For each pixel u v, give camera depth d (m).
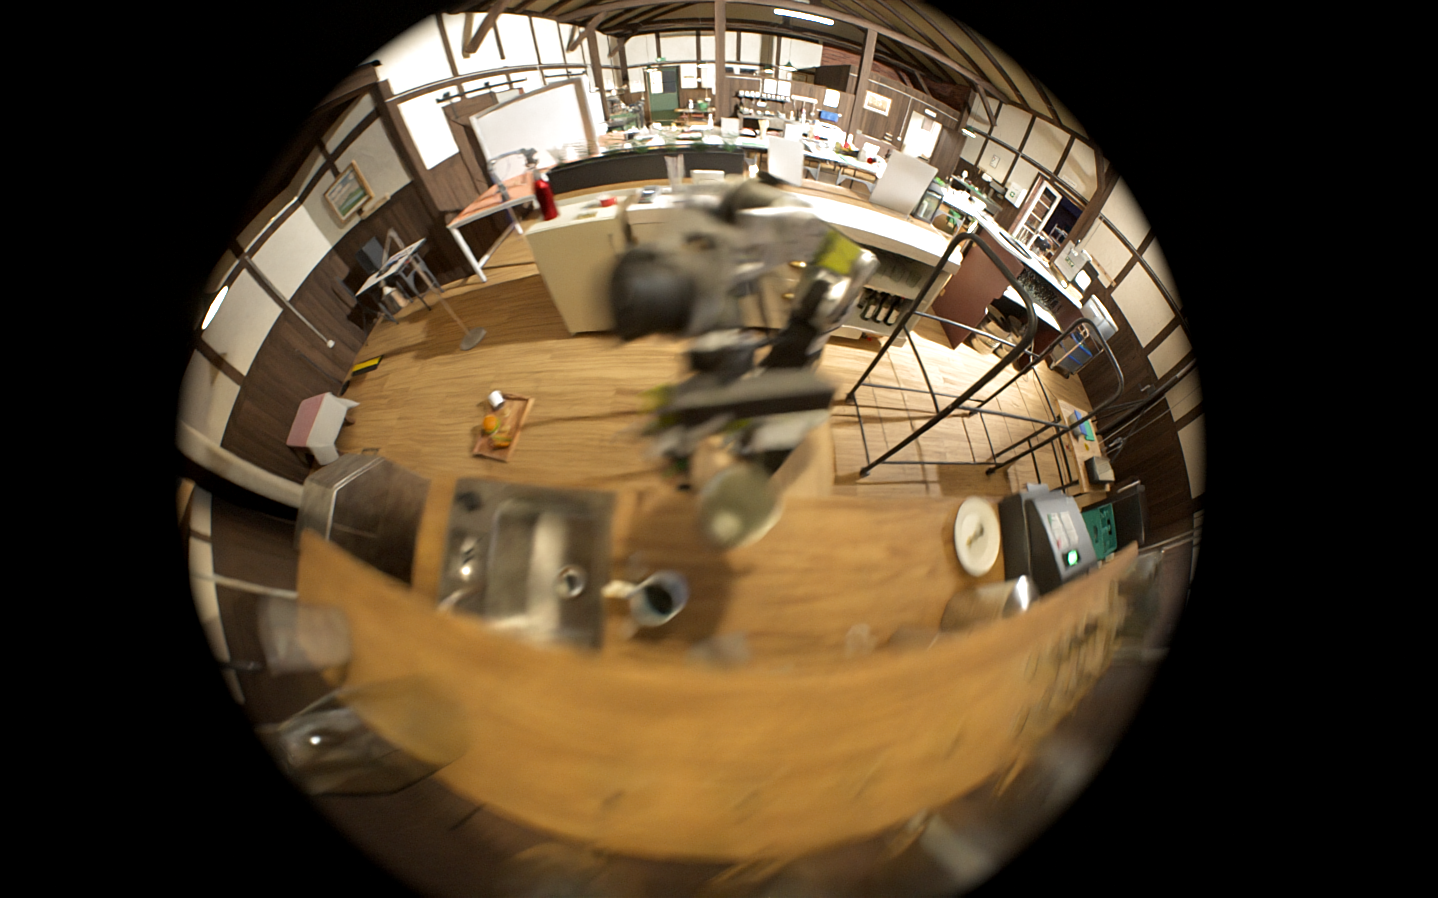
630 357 1.855
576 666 0.199
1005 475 1.471
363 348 2.321
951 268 1.021
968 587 0.492
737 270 0.172
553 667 0.198
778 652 0.489
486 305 2.213
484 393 1.823
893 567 0.531
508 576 0.621
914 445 1.582
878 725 0.165
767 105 2.836
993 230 1.019
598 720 0.181
